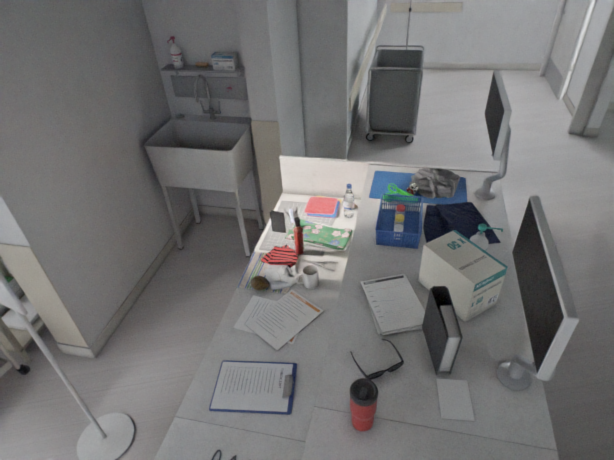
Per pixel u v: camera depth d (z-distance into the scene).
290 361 1.850
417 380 1.474
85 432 2.480
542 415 1.363
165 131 3.340
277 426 1.633
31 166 2.257
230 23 2.969
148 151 3.100
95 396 2.669
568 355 2.742
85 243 2.698
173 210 3.480
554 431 2.379
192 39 3.094
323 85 3.606
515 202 4.019
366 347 1.587
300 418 1.653
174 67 3.157
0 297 1.689
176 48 3.076
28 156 2.234
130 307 3.203
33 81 2.220
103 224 2.842
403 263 1.921
